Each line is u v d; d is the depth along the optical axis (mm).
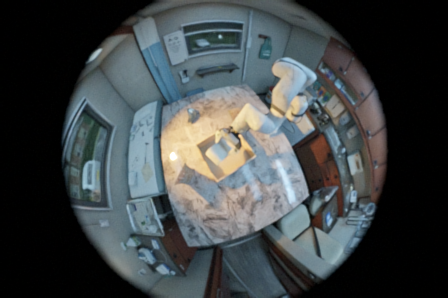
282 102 275
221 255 833
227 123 787
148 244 378
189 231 484
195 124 787
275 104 327
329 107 736
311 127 929
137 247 292
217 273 423
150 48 365
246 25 488
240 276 666
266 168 651
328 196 575
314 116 868
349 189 440
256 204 562
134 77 629
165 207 1281
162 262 304
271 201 563
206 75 1312
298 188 581
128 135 932
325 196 624
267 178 624
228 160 669
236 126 400
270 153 691
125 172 733
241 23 446
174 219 1106
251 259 891
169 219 1144
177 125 790
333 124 805
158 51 469
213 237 473
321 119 836
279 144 718
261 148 706
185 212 539
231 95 924
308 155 1212
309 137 1053
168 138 744
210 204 567
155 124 934
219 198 582
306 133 1056
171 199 568
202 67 1136
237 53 1023
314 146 1042
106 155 458
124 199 553
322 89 727
